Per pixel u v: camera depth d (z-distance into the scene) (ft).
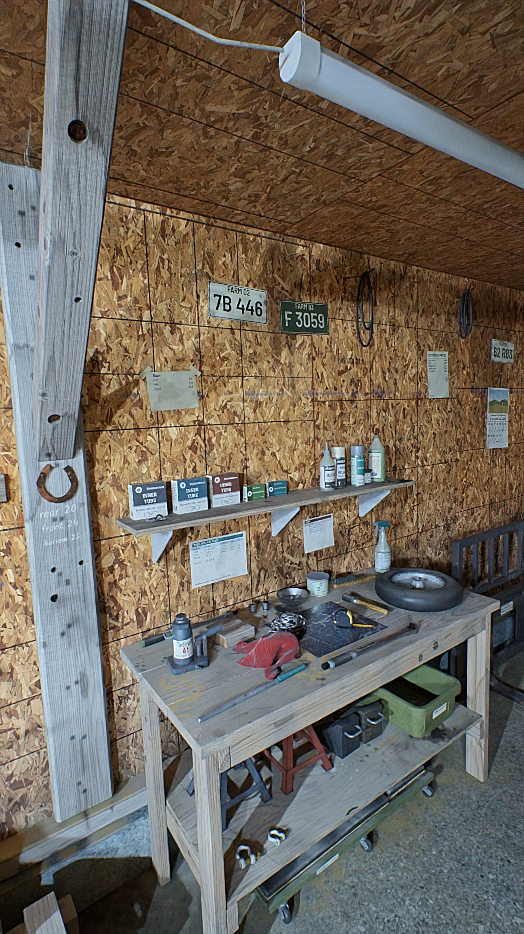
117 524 5.580
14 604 5.097
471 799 6.694
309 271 7.111
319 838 5.029
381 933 5.026
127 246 5.510
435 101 3.977
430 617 6.245
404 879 5.594
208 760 4.111
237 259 6.375
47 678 5.164
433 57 3.477
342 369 7.657
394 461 8.584
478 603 6.627
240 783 5.783
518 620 10.304
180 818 5.313
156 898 5.487
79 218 3.403
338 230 6.727
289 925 5.141
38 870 5.117
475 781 7.012
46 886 5.139
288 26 3.146
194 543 6.307
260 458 6.845
